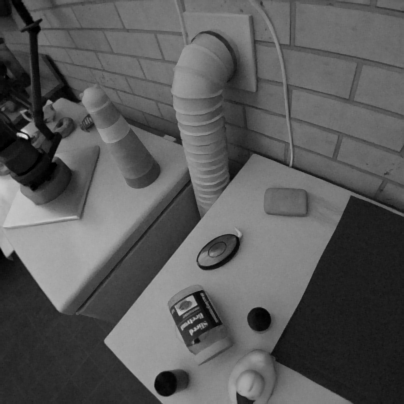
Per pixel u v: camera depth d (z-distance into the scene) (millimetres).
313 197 537
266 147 629
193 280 490
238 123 624
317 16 326
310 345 367
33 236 640
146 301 484
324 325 379
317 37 350
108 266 575
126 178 635
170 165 678
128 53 669
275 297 441
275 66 435
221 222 550
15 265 1651
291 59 405
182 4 444
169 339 436
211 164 556
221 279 480
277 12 356
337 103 415
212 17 418
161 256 748
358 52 329
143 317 467
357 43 320
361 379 323
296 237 495
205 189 619
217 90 442
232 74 463
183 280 494
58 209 652
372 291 391
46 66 1025
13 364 1253
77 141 839
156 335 444
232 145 715
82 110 952
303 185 559
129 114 980
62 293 529
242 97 546
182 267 510
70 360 1224
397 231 428
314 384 352
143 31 565
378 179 479
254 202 561
